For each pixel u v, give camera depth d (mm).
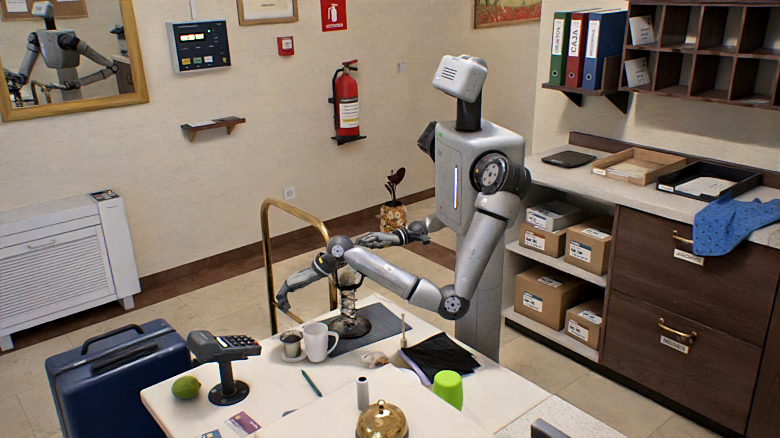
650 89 2691
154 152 3629
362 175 4658
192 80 3654
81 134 3359
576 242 2844
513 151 1744
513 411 1545
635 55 2764
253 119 3968
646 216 2481
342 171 4529
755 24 2393
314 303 3602
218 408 1584
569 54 2821
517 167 1632
